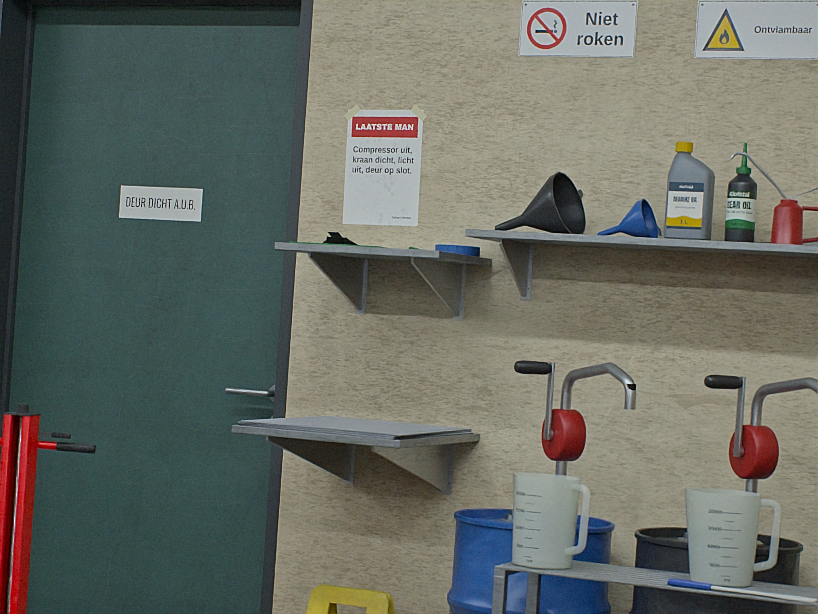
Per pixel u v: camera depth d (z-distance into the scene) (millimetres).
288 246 4699
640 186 4740
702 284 4674
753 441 4241
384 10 5015
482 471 4873
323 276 5058
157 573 5386
